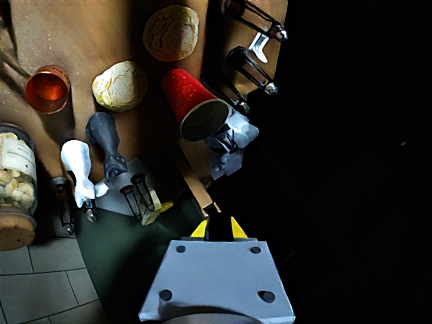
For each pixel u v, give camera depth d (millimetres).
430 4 598
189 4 201
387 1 1034
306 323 1389
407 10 797
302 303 1458
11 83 144
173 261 100
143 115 326
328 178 1866
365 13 1349
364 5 1212
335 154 1952
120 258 502
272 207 1830
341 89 2100
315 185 1816
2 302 133
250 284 83
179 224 1491
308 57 1965
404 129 1471
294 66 1986
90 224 462
